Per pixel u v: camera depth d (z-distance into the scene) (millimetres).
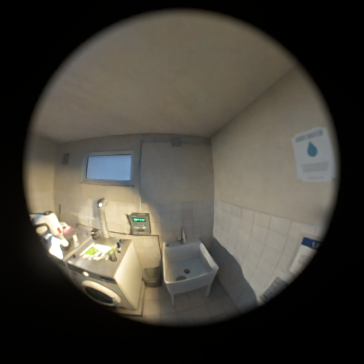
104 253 399
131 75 298
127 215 872
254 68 205
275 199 353
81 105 335
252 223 495
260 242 359
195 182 1144
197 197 1119
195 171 1166
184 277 506
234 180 803
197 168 1179
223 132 957
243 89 385
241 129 668
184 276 521
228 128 856
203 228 1062
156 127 973
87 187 774
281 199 309
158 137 1121
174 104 625
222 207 956
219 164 1083
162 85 424
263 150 467
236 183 771
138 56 195
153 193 1004
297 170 223
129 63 219
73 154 746
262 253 300
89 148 848
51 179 497
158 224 945
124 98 463
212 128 1016
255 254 350
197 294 410
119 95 420
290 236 175
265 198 434
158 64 267
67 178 666
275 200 351
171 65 283
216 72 311
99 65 154
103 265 280
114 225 795
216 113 723
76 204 661
